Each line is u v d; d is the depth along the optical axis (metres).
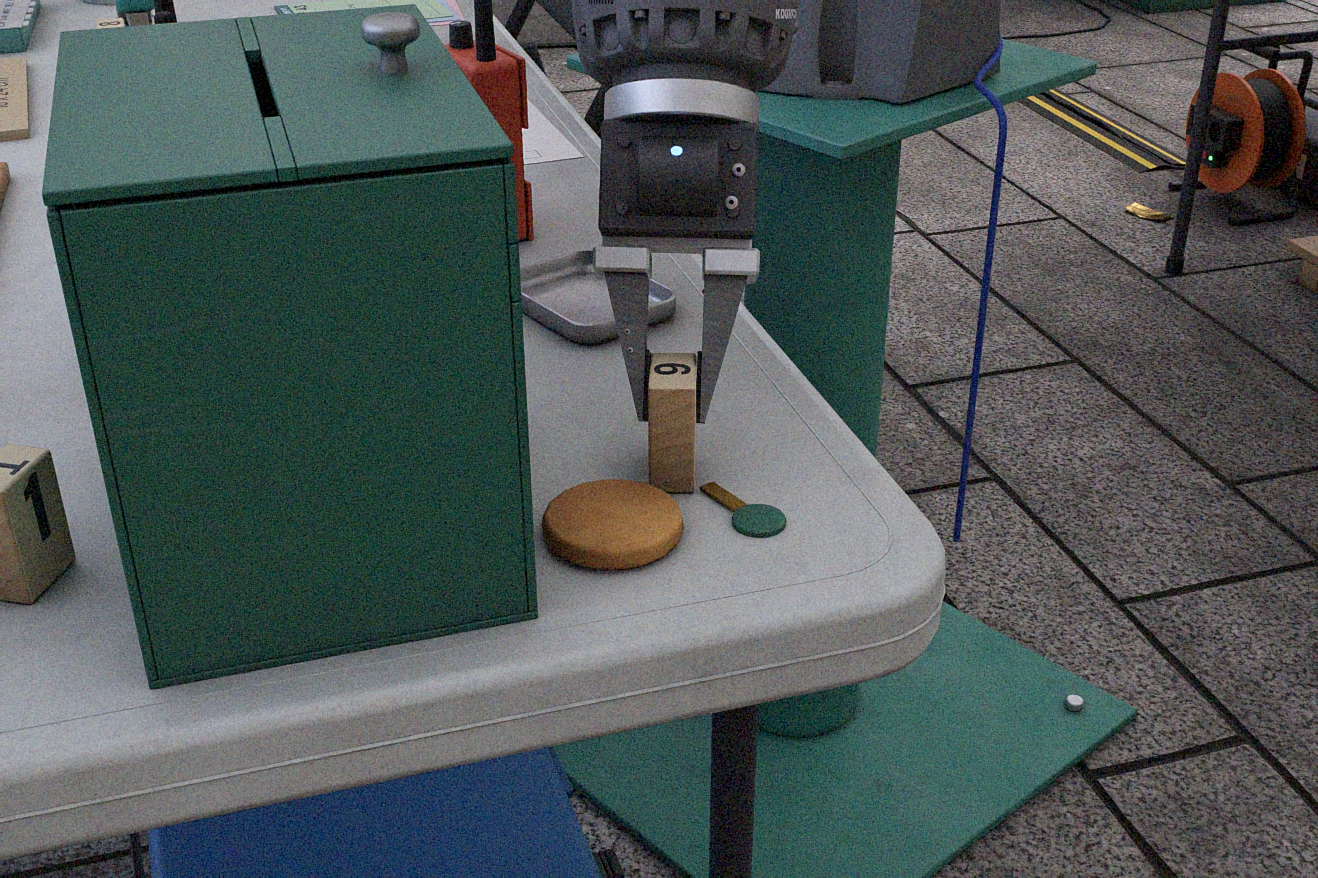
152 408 0.514
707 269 0.671
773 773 1.585
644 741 1.629
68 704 0.561
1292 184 2.948
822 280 1.364
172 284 0.496
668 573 0.633
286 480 0.543
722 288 0.675
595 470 0.706
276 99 0.552
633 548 0.630
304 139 0.512
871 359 1.428
